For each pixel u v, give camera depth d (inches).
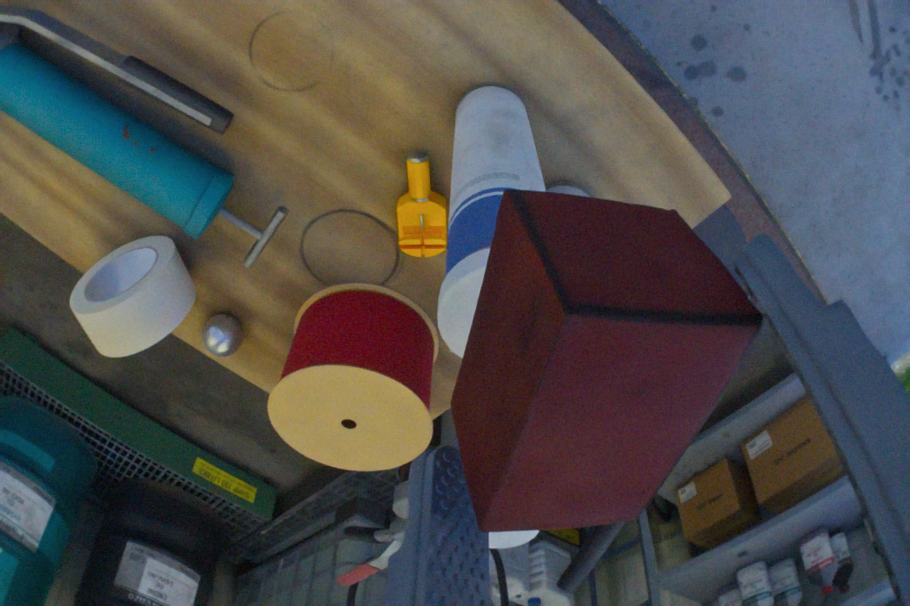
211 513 89.03
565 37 14.82
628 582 88.84
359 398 18.50
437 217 18.35
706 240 30.22
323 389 18.32
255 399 81.26
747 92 48.68
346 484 84.63
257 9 14.51
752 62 46.56
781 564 64.36
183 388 80.97
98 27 14.48
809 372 3.43
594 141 16.87
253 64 15.64
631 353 4.34
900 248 58.09
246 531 93.71
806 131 50.33
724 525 73.51
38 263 66.66
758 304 4.23
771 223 58.07
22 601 56.80
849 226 57.07
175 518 82.41
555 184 17.74
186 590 76.53
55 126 14.36
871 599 42.00
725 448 76.21
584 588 95.48
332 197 18.61
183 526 82.56
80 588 69.95
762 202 56.50
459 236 10.15
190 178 16.21
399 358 19.04
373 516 84.44
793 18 42.75
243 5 14.41
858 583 55.33
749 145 52.37
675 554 84.85
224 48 15.27
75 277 68.01
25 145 17.14
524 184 11.06
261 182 18.30
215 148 17.49
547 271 4.41
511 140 12.63
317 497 87.06
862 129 48.91
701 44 46.21
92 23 14.37
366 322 19.55
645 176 17.49
